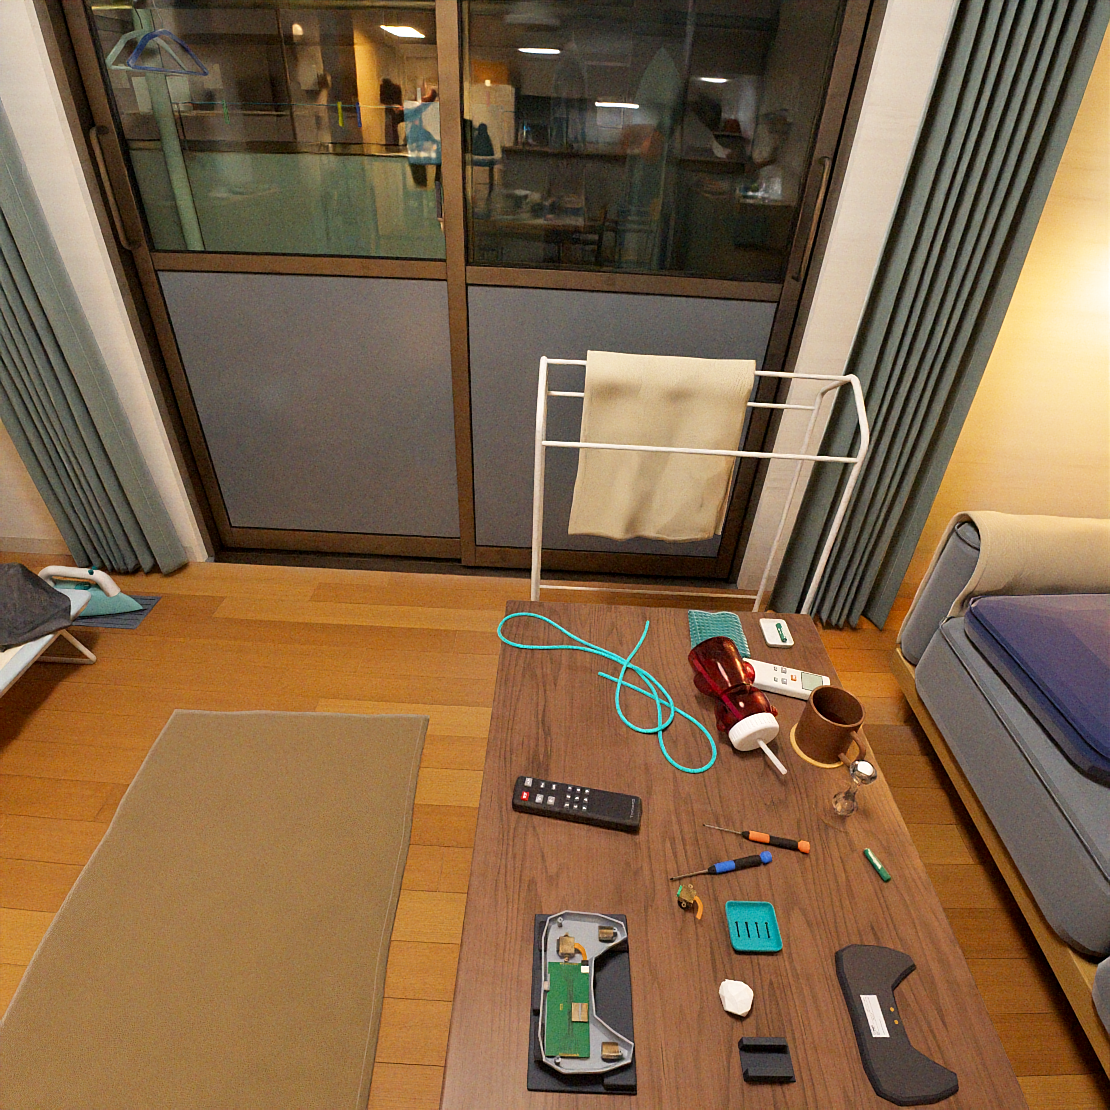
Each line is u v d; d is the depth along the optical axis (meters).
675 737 0.947
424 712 1.487
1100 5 1.004
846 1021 0.643
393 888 1.133
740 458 1.717
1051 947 0.948
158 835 1.192
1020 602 1.146
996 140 1.133
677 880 0.766
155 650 1.607
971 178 1.165
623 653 1.092
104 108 1.287
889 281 1.280
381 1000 0.983
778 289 1.453
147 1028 0.932
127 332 1.513
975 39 1.057
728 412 1.189
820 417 1.597
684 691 1.025
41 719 1.406
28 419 1.535
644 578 1.953
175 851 1.169
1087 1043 0.964
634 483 1.276
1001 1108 0.580
